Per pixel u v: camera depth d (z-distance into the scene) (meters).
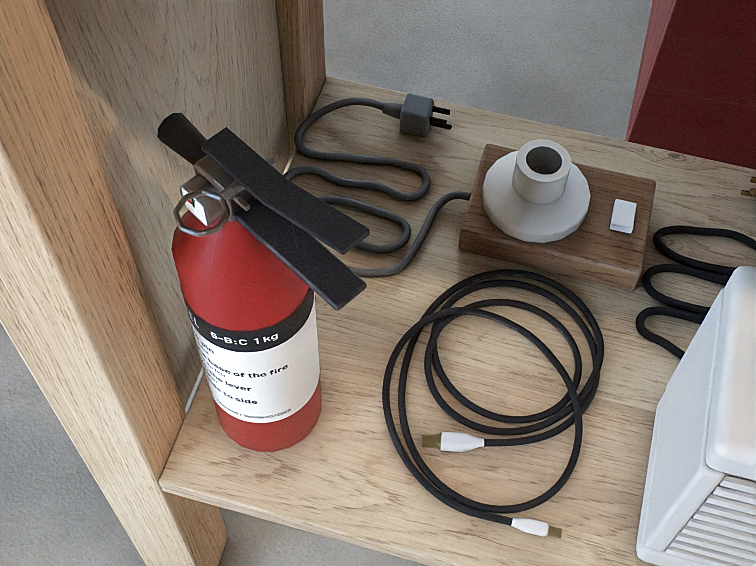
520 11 1.443
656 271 0.851
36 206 0.469
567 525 0.740
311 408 0.741
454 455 0.767
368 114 0.943
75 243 0.519
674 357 0.815
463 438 0.762
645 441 0.776
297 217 0.488
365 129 0.934
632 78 1.379
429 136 0.931
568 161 0.814
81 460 1.078
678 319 0.833
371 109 0.947
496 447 0.771
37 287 0.531
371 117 0.941
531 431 0.774
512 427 0.780
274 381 0.665
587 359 0.812
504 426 0.780
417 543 0.731
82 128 0.495
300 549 1.032
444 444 0.760
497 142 0.928
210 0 0.679
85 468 1.073
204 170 0.532
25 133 0.443
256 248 0.564
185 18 0.644
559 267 0.843
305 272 0.522
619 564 0.726
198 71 0.689
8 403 1.111
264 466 0.760
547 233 0.825
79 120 0.490
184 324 0.792
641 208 0.855
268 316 0.596
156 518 0.835
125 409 0.650
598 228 0.843
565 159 0.815
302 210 0.491
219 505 0.759
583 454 0.769
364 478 0.756
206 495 0.748
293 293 0.596
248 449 0.767
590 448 0.772
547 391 0.797
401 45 1.404
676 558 0.698
